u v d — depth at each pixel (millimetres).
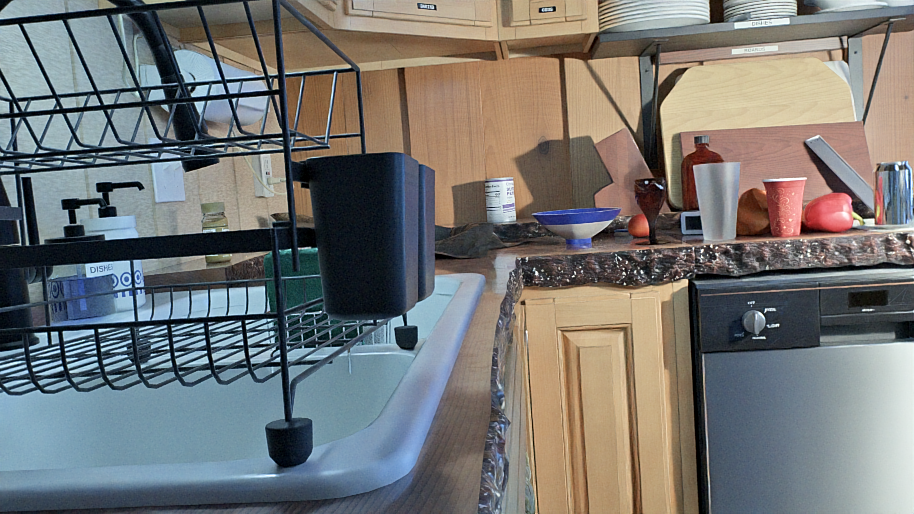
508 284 1168
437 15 1656
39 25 1095
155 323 421
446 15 1671
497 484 443
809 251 1474
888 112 2022
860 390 1461
